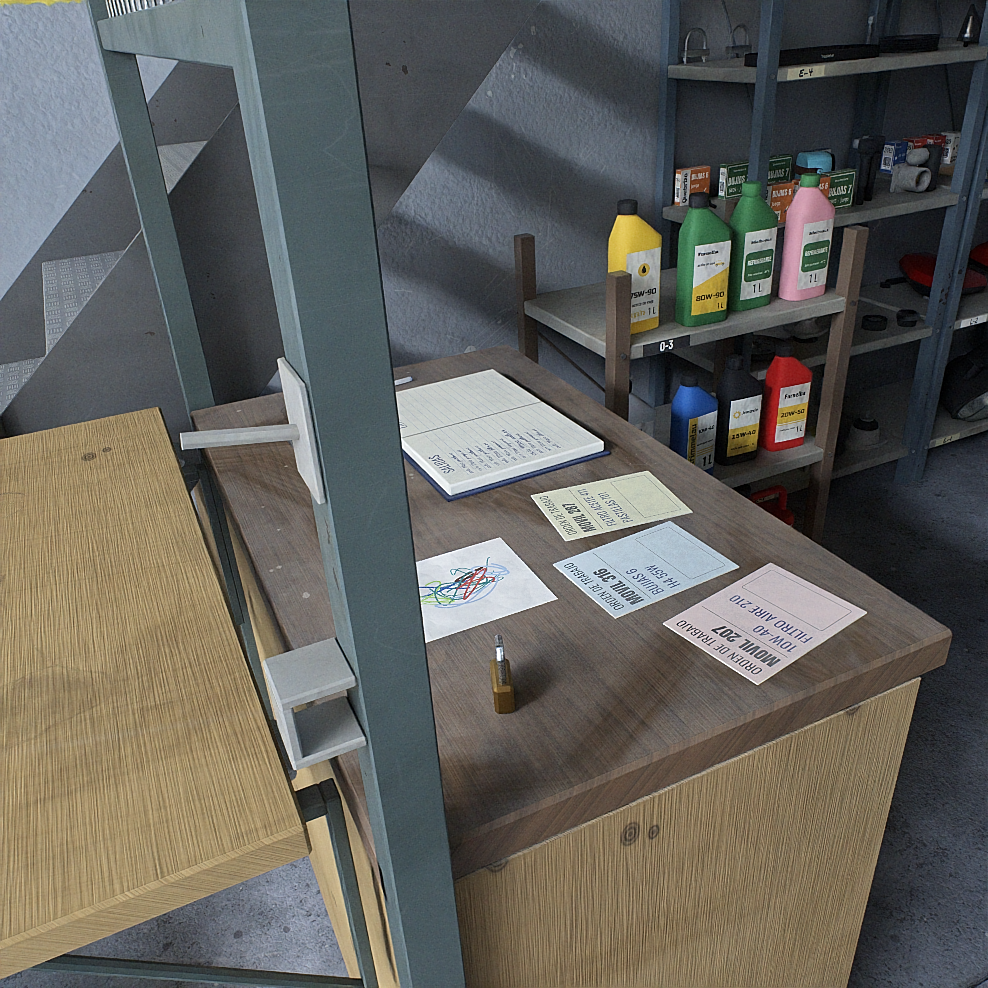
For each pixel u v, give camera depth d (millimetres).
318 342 372
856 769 777
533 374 1322
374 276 370
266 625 1169
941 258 2503
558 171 2340
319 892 1649
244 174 1225
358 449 402
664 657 738
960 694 2008
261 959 1538
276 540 941
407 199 2199
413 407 1192
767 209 1731
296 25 317
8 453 1113
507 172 2281
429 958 588
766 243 1758
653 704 690
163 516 946
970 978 1437
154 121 1856
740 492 2062
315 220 350
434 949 586
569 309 1887
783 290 1854
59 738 656
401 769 501
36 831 580
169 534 912
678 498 971
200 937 1581
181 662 726
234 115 1188
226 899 1647
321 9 319
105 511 964
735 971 845
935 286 2544
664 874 716
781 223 2212
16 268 1898
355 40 1213
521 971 687
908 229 2976
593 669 730
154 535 912
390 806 510
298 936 1572
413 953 579
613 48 2260
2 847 570
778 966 881
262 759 626
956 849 1652
